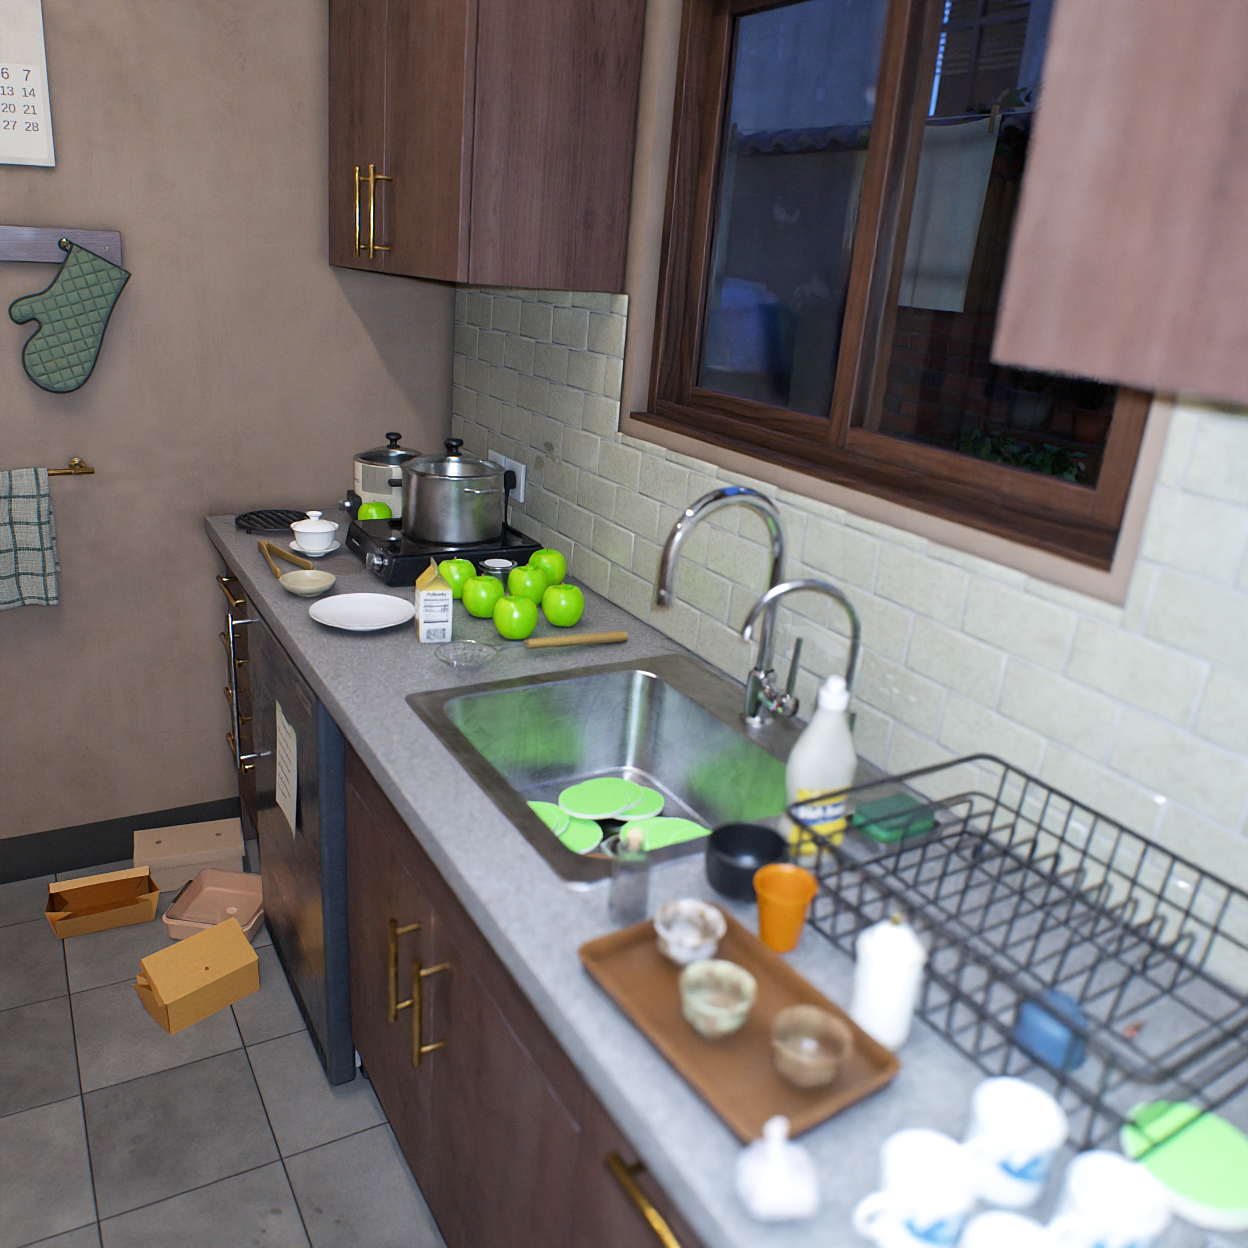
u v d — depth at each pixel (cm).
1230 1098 80.5
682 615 175.1
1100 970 99.0
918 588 127.8
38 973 209.2
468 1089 126.2
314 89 214.4
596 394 192.4
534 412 215.8
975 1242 63.6
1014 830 107.2
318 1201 164.6
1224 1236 70.1
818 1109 76.8
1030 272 73.6
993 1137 70.4
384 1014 157.8
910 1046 87.1
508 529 217.2
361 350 239.1
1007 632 116.7
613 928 99.9
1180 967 92.1
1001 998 94.0
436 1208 145.9
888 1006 84.4
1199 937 100.0
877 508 134.0
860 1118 79.0
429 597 165.7
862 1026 86.0
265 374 229.6
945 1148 69.3
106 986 207.7
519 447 223.6
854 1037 85.8
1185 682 98.6
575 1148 99.5
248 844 262.4
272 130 213.0
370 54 190.0
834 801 110.5
